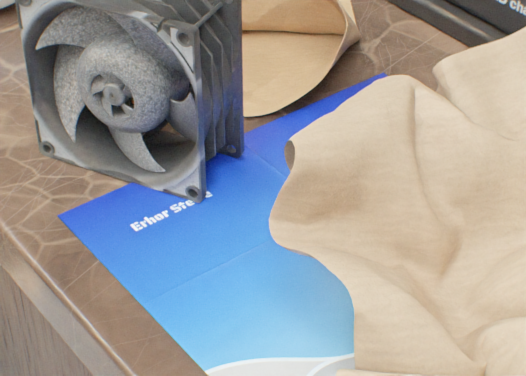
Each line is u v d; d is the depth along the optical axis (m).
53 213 0.416
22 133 0.459
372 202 0.355
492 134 0.375
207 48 0.389
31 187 0.429
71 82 0.430
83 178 0.434
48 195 0.425
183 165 0.414
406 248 0.367
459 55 0.422
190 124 0.410
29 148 0.450
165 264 0.392
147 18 0.377
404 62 0.510
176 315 0.371
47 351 0.458
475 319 0.367
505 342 0.328
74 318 0.376
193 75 0.382
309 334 0.364
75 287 0.383
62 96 0.433
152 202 0.421
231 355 0.356
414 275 0.373
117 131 0.439
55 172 0.437
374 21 0.541
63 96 0.433
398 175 0.355
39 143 0.443
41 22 0.405
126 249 0.398
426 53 0.516
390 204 0.357
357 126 0.349
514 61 0.425
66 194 0.426
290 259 0.395
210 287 0.382
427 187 0.376
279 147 0.451
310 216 0.351
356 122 0.351
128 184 0.430
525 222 0.383
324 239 0.357
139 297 0.378
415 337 0.319
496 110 0.416
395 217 0.360
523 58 0.426
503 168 0.377
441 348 0.319
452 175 0.376
